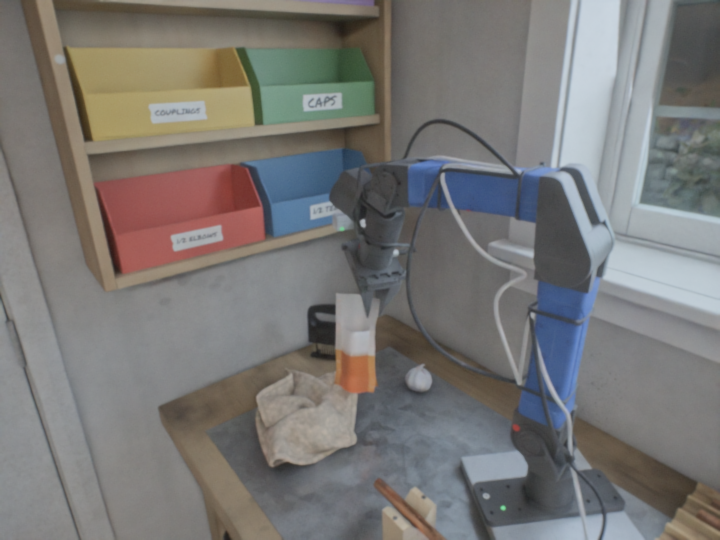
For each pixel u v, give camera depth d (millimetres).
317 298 1233
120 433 1007
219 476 774
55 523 977
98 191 778
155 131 756
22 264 803
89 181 707
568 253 524
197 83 885
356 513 702
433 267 1106
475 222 977
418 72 998
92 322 911
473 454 803
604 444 820
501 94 858
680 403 746
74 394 927
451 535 665
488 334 1024
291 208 949
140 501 1081
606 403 845
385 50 965
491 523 653
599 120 841
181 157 918
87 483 978
